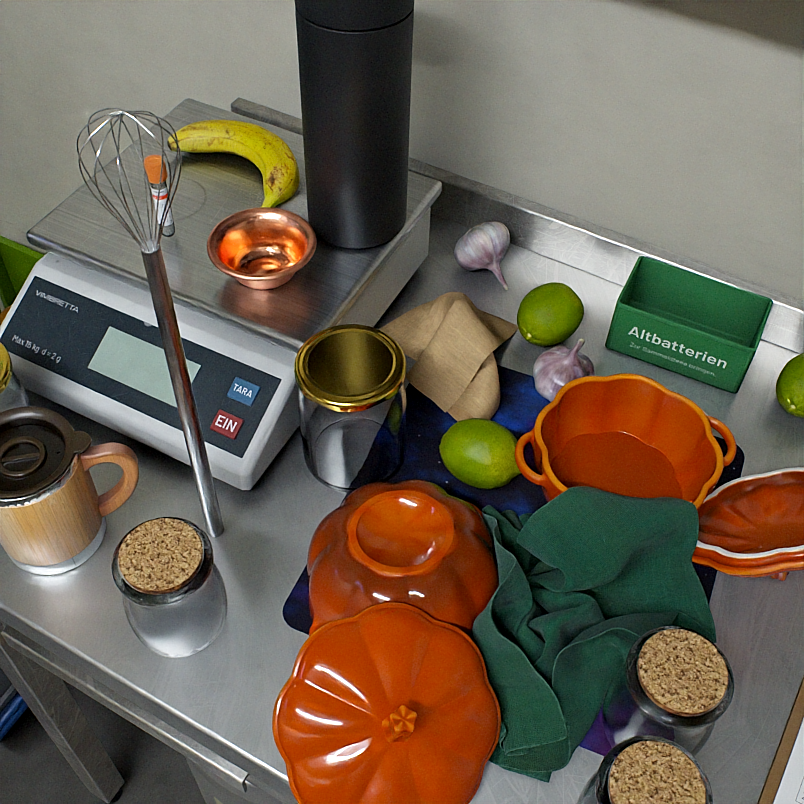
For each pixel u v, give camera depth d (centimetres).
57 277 84.5
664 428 81.2
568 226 95.4
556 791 64.8
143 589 63.1
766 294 89.6
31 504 67.0
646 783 55.6
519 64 88.8
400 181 80.0
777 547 72.3
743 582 75.5
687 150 86.1
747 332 91.5
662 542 72.6
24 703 139.7
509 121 93.7
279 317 77.9
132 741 151.2
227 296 79.3
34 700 112.3
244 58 105.5
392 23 68.0
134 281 81.0
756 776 65.7
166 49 110.6
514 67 89.3
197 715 67.6
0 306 179.0
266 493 79.9
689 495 78.2
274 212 81.2
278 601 73.6
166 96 116.1
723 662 60.4
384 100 72.5
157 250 54.2
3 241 150.1
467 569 67.3
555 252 98.5
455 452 77.4
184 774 148.1
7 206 152.9
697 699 58.8
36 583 74.0
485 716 63.7
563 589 69.0
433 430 84.4
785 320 89.9
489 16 86.9
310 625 72.2
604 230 94.9
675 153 86.9
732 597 74.7
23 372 82.6
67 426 70.0
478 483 77.8
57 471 67.5
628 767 56.2
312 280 80.8
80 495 70.6
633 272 89.6
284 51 101.9
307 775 60.6
